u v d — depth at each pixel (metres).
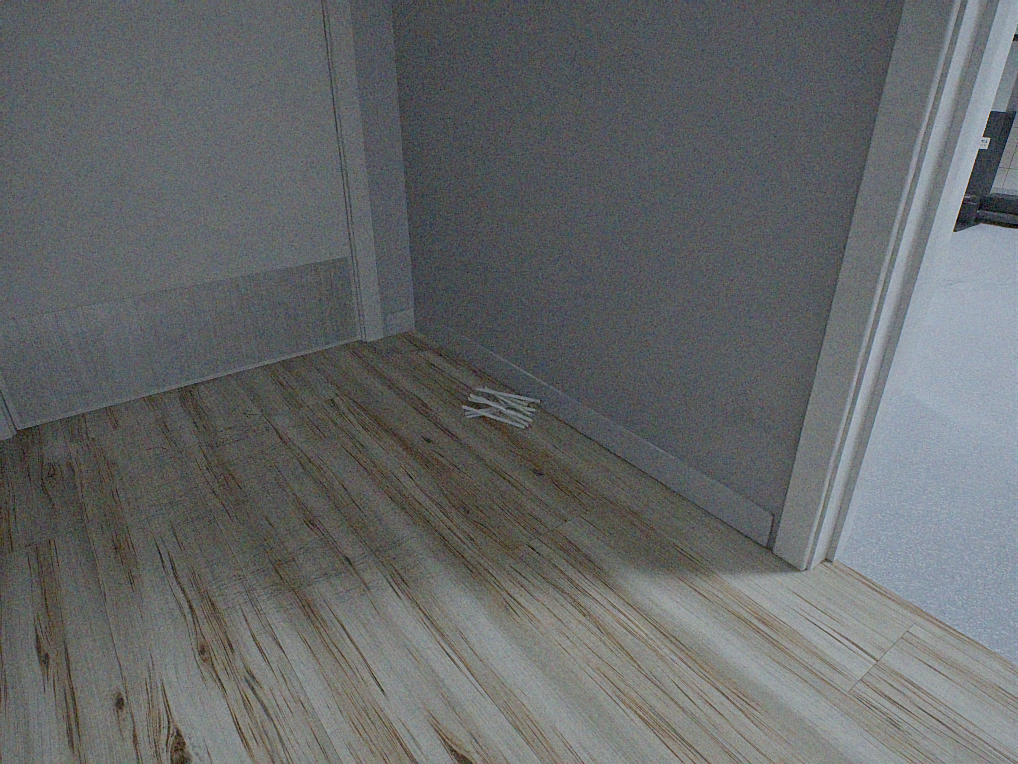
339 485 1.259
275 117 1.518
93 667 0.889
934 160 0.772
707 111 0.960
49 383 1.435
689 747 0.783
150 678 0.873
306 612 0.974
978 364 1.729
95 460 1.339
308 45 1.504
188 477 1.284
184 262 1.513
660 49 0.995
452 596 1.001
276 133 1.532
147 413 1.513
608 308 1.252
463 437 1.413
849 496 1.007
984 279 2.364
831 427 0.931
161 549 1.099
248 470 1.305
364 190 1.700
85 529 1.146
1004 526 1.143
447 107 1.504
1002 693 0.847
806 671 0.878
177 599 0.998
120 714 0.825
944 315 2.047
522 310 1.487
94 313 1.438
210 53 1.393
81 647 0.918
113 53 1.293
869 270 0.826
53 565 1.066
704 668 0.883
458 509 1.191
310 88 1.541
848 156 0.816
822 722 0.812
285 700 0.842
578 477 1.279
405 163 1.737
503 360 1.604
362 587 1.019
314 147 1.597
